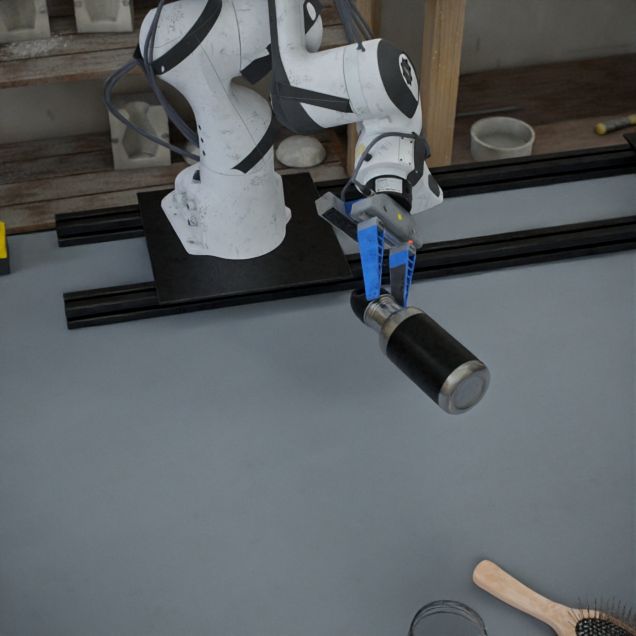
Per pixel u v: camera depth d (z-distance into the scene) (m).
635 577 1.400
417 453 1.550
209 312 1.768
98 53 2.814
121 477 1.510
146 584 1.382
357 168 1.454
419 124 1.550
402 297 1.458
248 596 1.371
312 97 1.474
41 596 1.366
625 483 1.515
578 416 1.608
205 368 1.672
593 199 2.016
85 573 1.393
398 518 1.465
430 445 1.562
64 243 1.882
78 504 1.475
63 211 3.004
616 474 1.527
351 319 1.760
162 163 3.167
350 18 1.415
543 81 3.413
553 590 1.383
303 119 1.494
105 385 1.642
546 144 3.146
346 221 1.533
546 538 1.443
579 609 1.308
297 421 1.593
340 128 3.528
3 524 1.448
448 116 2.787
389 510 1.474
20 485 1.497
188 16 1.572
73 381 1.647
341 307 1.782
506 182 2.023
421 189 1.540
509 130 3.148
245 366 1.677
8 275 1.830
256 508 1.474
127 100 3.074
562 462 1.542
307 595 1.373
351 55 1.462
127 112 3.052
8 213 2.994
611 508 1.482
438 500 1.488
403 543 1.434
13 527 1.445
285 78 1.484
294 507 1.476
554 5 3.462
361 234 1.451
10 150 3.225
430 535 1.444
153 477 1.511
